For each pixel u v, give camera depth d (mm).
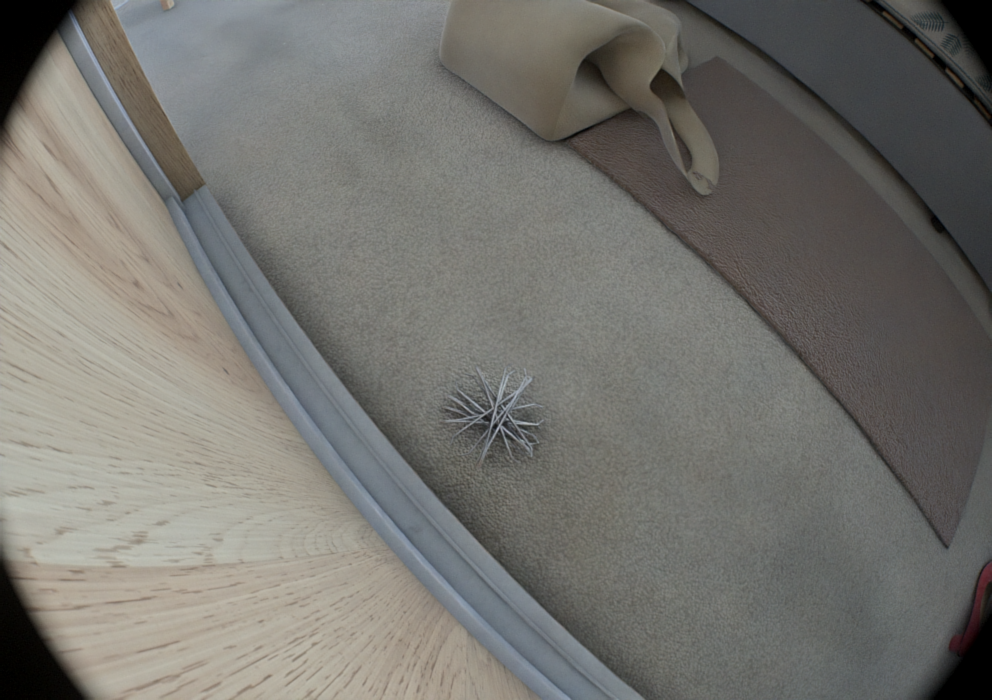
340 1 928
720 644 505
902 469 598
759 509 575
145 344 182
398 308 641
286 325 552
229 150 730
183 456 150
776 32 850
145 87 421
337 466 445
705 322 670
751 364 652
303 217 684
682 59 846
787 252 727
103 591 60
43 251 112
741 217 741
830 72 812
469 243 685
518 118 773
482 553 479
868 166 870
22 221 100
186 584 93
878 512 579
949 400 656
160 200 511
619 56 713
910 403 645
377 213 694
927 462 605
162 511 108
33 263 100
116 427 111
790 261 719
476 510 556
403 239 680
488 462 578
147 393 152
